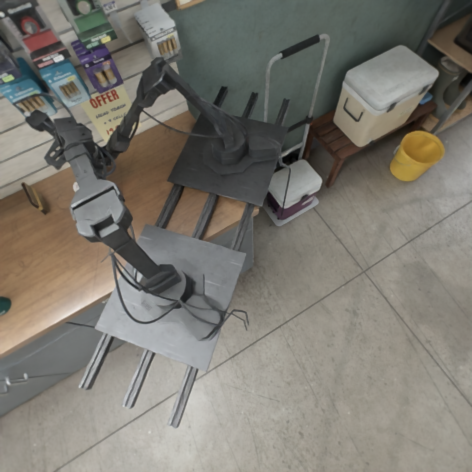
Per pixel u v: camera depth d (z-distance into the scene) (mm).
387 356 1660
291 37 1299
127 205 1107
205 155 1125
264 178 1080
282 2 1139
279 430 1545
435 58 2151
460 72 1909
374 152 2226
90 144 684
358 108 1634
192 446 1536
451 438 1495
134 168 1174
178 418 793
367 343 1693
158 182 1141
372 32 1555
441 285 1803
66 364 1427
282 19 1200
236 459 1504
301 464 1482
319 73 1339
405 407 1558
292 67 1452
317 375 1640
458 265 1847
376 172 2154
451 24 1871
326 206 2063
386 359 1654
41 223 1095
